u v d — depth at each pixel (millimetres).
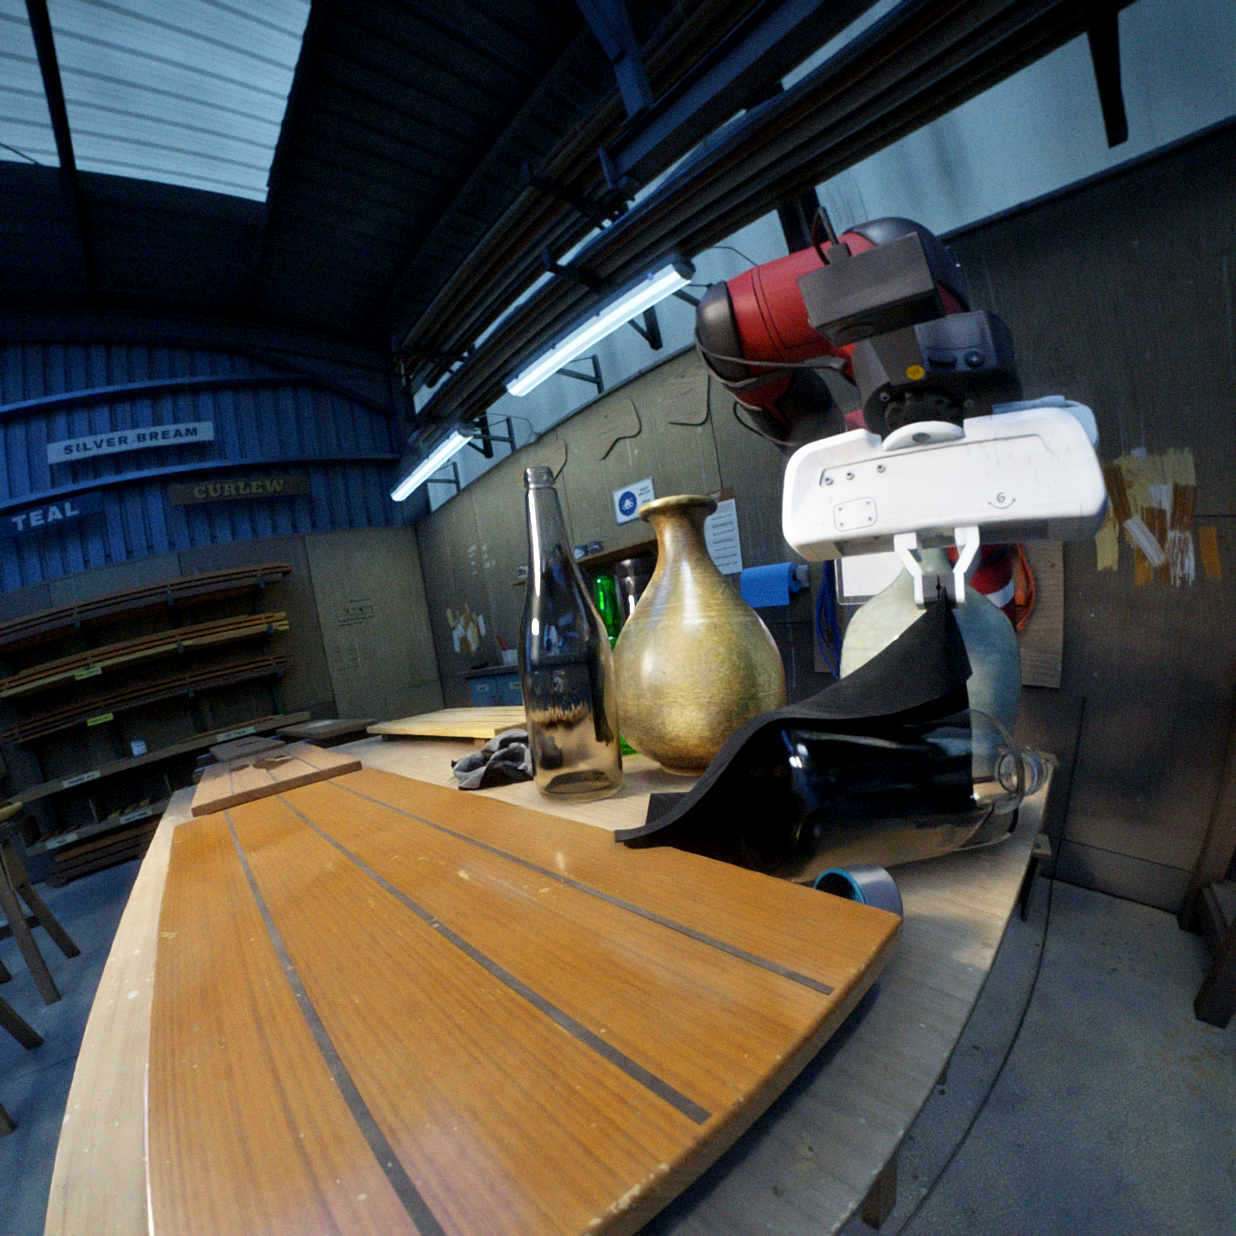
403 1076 125
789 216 999
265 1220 86
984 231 594
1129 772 997
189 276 2269
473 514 3571
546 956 170
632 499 2367
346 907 230
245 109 1050
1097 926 1035
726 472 1881
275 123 1177
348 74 957
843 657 422
